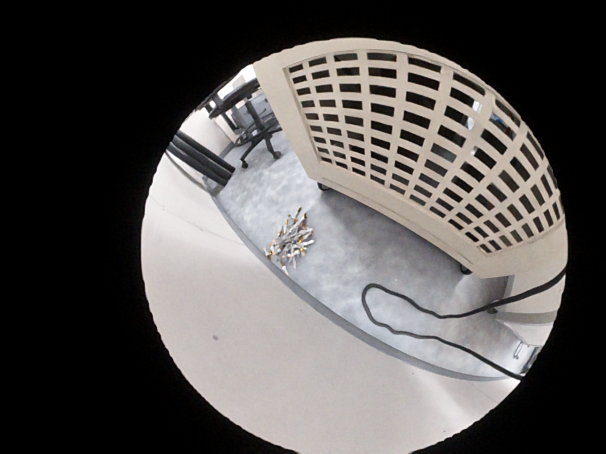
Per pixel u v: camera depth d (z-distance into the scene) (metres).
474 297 0.477
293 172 0.713
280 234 0.617
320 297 0.541
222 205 0.738
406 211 0.382
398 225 0.584
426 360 0.435
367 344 0.395
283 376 0.122
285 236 0.591
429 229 0.385
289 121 0.251
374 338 0.471
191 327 0.064
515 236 0.256
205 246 0.238
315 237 0.602
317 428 0.051
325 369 0.189
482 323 0.437
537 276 0.166
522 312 0.187
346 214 0.615
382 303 0.517
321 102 0.302
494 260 0.268
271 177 0.726
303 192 0.667
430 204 0.306
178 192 0.200
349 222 0.605
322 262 0.574
